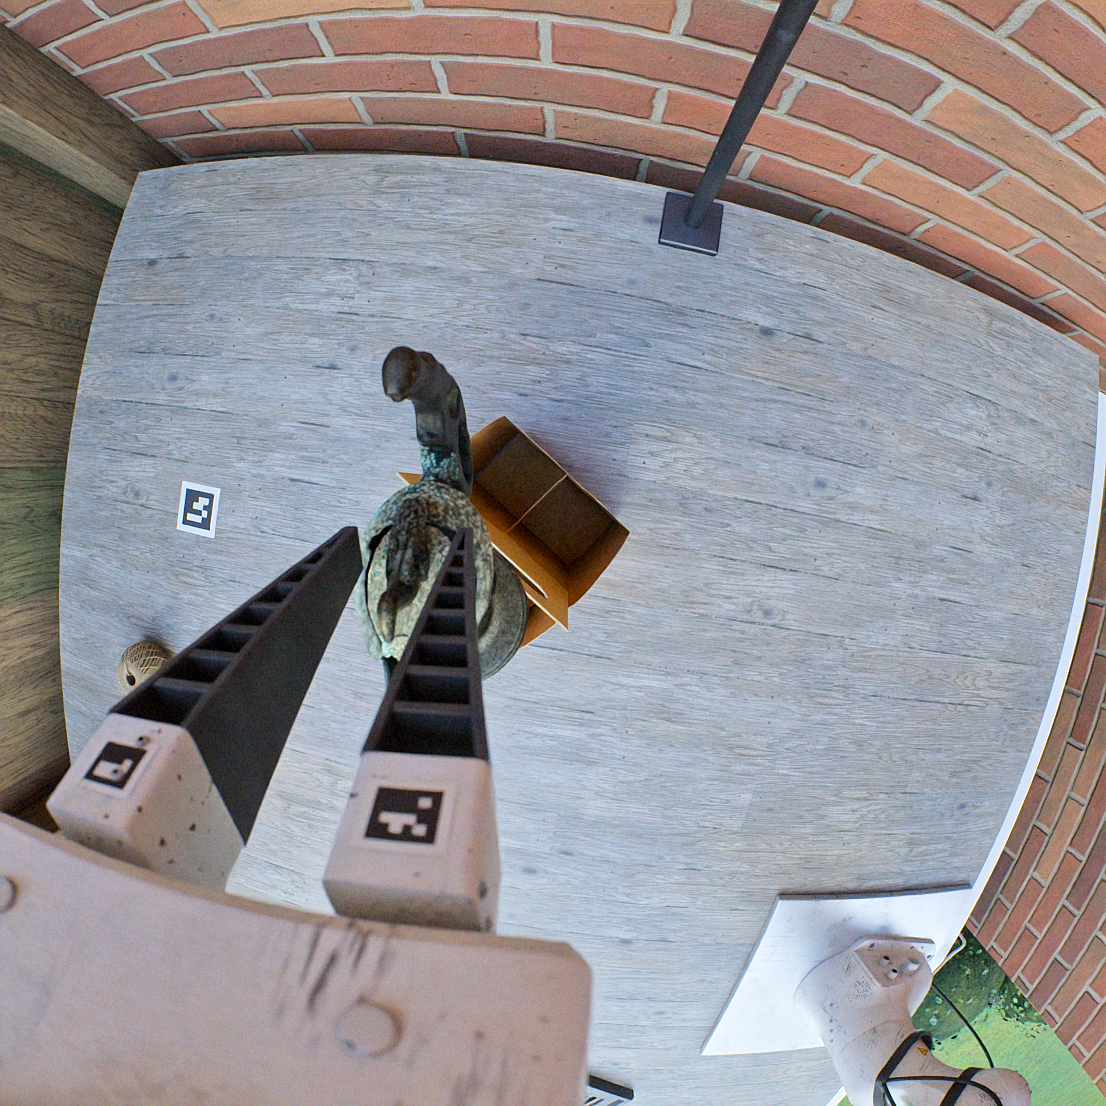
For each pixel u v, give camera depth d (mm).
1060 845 948
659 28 370
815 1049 661
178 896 50
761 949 622
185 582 599
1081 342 642
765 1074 667
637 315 568
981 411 570
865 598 591
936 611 592
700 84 440
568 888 627
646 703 604
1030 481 576
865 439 576
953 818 617
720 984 643
